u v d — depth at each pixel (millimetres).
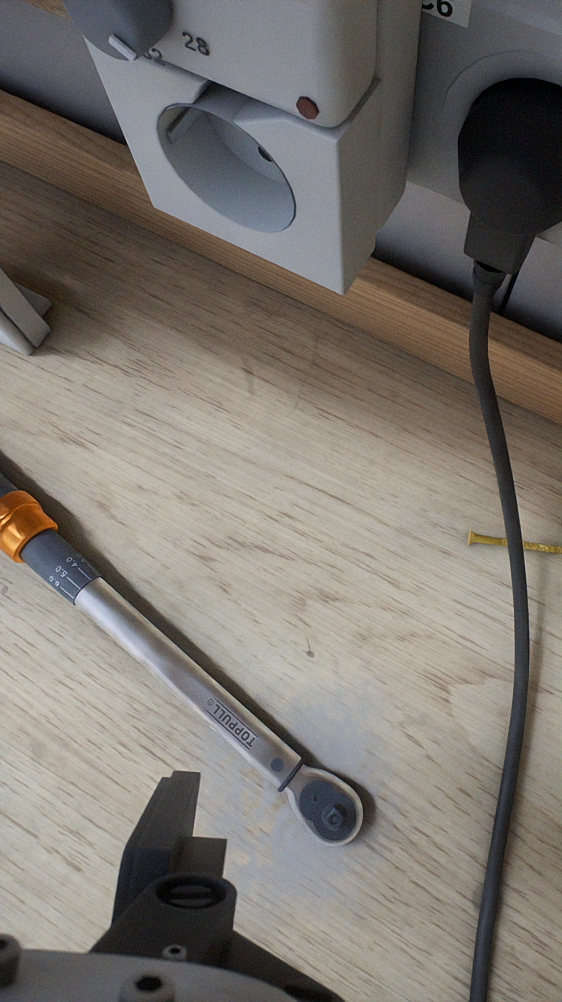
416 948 293
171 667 313
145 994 55
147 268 410
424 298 346
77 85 375
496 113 162
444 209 315
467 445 372
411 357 390
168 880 95
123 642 318
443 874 303
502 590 346
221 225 197
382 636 338
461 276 353
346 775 316
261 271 392
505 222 176
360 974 290
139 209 400
